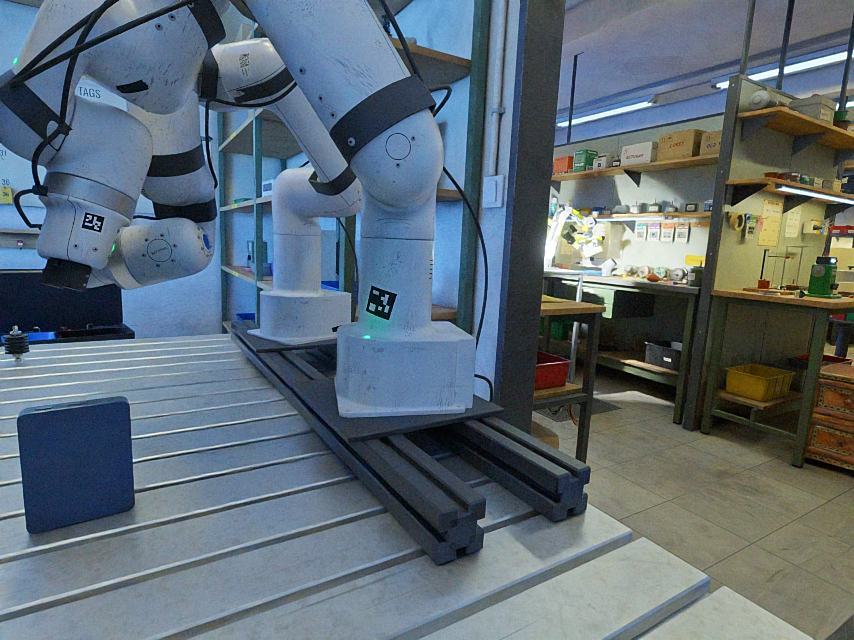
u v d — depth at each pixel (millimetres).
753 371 2963
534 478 399
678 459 2462
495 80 1290
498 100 1295
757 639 277
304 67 362
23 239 2550
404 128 369
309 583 306
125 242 576
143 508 379
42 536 340
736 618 292
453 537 329
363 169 384
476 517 338
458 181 1494
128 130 469
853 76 4261
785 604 1467
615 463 2384
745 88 2594
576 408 3166
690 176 3449
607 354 3694
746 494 2132
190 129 581
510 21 1261
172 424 546
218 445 498
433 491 346
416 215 486
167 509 380
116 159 461
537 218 1323
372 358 472
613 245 3919
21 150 426
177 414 584
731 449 2619
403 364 472
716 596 310
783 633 282
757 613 297
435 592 303
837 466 2463
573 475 394
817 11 3440
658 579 324
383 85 362
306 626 272
